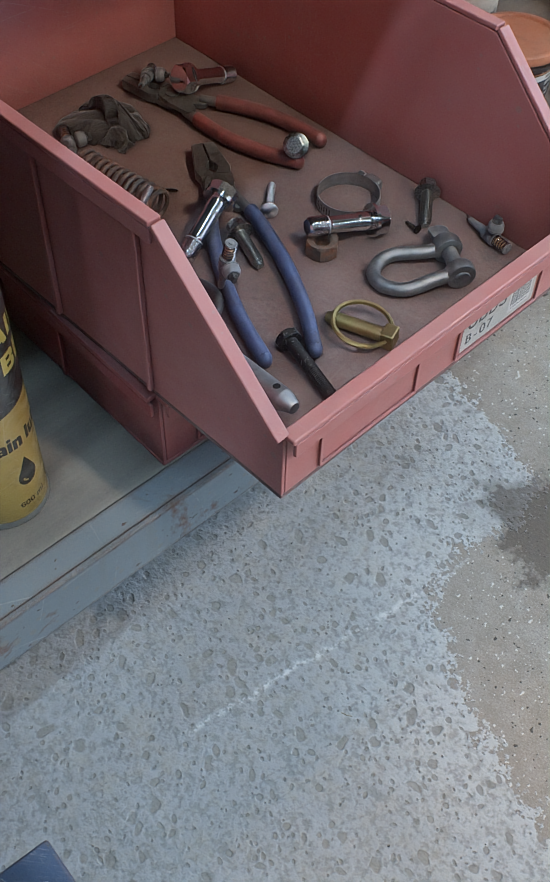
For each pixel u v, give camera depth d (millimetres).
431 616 962
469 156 817
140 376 726
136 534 751
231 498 823
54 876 721
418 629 953
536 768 874
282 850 825
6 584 717
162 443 764
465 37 757
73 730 882
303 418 629
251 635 944
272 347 752
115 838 827
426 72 802
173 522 779
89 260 684
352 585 980
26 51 894
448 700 910
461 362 1166
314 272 804
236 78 967
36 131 636
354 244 826
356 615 960
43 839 825
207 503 799
